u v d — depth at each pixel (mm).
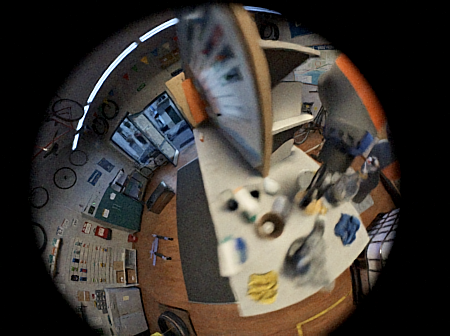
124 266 1145
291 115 250
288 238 291
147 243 1733
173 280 1058
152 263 1382
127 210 1937
